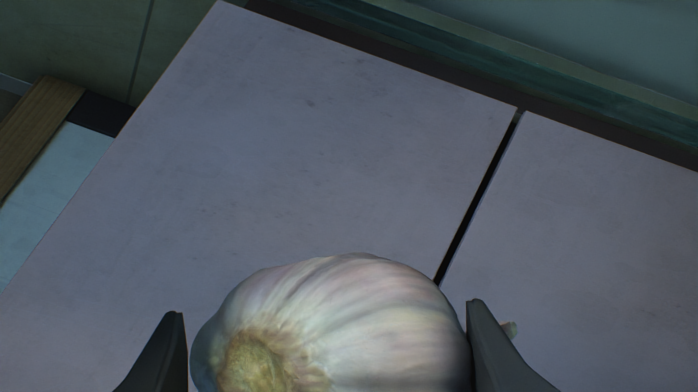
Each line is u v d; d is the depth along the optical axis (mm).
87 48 1927
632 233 1552
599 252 1528
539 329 1454
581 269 1509
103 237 1408
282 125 1536
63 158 1943
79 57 1950
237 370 274
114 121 1988
